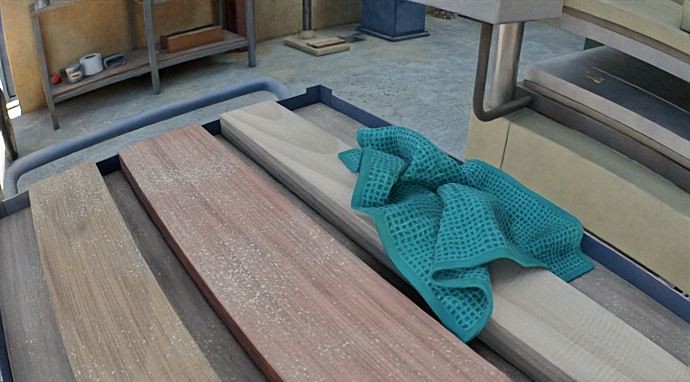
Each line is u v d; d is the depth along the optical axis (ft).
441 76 10.146
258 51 11.488
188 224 1.410
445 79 9.993
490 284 1.119
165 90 9.442
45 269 1.202
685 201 1.905
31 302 1.215
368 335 1.073
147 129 7.871
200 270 1.243
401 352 1.030
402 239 1.309
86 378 0.910
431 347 1.040
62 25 8.571
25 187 6.304
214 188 1.577
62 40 8.750
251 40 10.129
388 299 1.170
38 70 8.664
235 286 1.198
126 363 0.964
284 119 2.028
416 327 1.092
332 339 1.062
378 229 1.295
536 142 2.455
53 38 8.568
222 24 11.122
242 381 1.068
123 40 9.814
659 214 1.925
